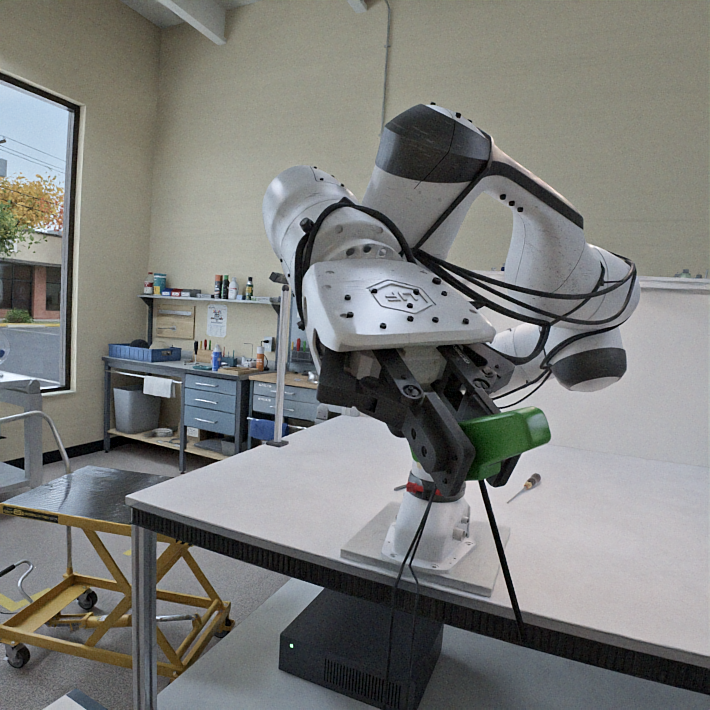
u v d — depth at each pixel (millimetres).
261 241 3968
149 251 4512
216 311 4200
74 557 2428
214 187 4150
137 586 1199
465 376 258
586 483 1505
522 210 469
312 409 3249
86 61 3716
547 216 483
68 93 3619
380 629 1499
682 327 1773
